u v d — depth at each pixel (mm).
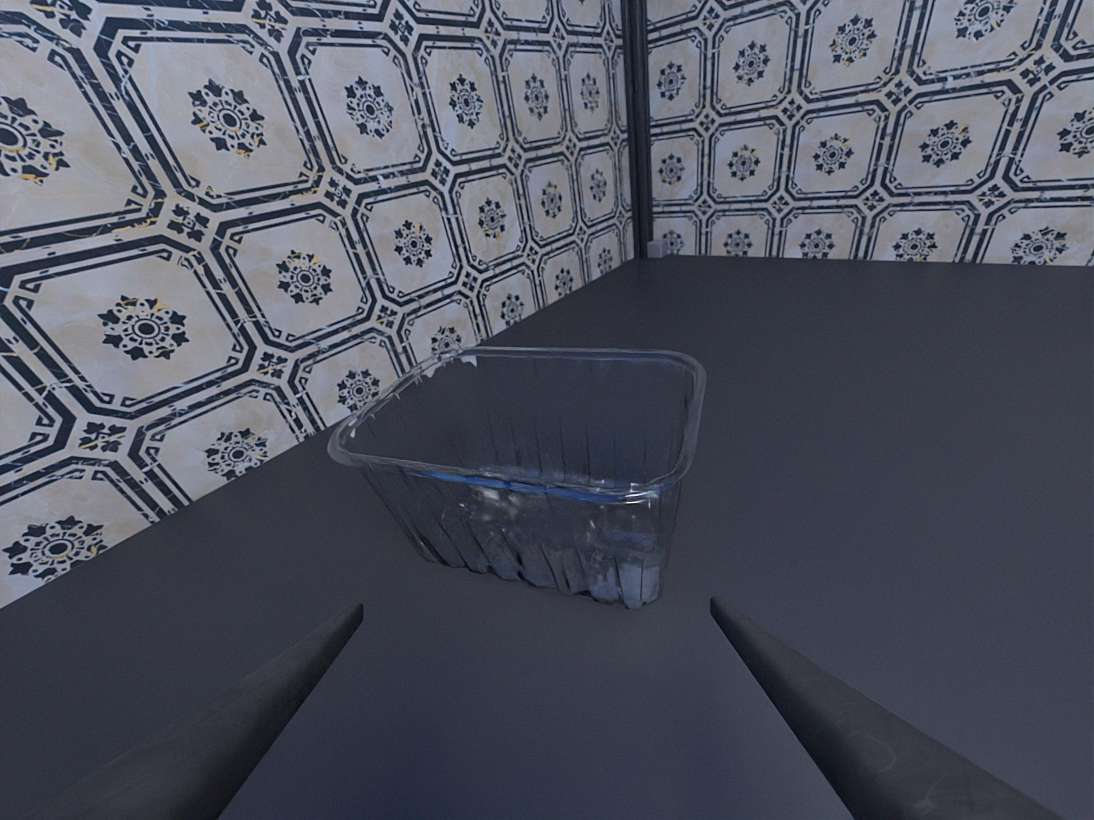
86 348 298
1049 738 162
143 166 298
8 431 280
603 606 233
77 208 280
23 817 56
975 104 495
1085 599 201
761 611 218
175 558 313
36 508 298
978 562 223
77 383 299
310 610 258
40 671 250
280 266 377
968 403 330
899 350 409
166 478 350
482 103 494
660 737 180
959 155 524
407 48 415
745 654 106
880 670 189
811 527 256
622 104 693
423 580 265
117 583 300
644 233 794
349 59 380
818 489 280
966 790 61
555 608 236
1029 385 338
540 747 183
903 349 409
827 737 76
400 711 203
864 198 599
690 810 160
